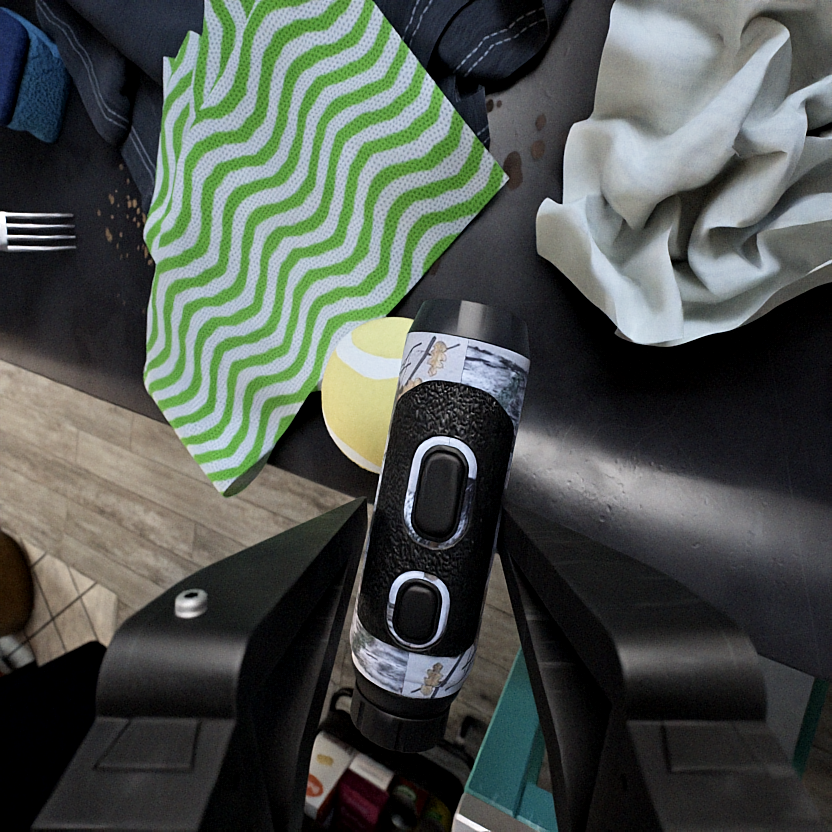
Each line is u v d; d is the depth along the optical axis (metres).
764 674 0.794
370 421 0.201
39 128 0.347
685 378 0.213
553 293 0.232
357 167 0.239
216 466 0.291
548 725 0.099
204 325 0.287
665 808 0.057
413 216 0.242
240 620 0.072
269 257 0.271
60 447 1.860
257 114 0.251
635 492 0.225
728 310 0.202
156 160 0.319
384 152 0.233
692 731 0.065
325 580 0.104
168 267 0.281
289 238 0.264
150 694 0.066
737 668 0.066
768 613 0.208
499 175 0.230
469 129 0.222
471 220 0.245
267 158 0.255
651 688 0.065
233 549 1.559
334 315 0.262
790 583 0.204
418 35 0.231
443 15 0.225
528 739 0.295
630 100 0.199
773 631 0.208
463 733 1.230
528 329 0.238
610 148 0.201
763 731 0.065
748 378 0.204
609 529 0.230
